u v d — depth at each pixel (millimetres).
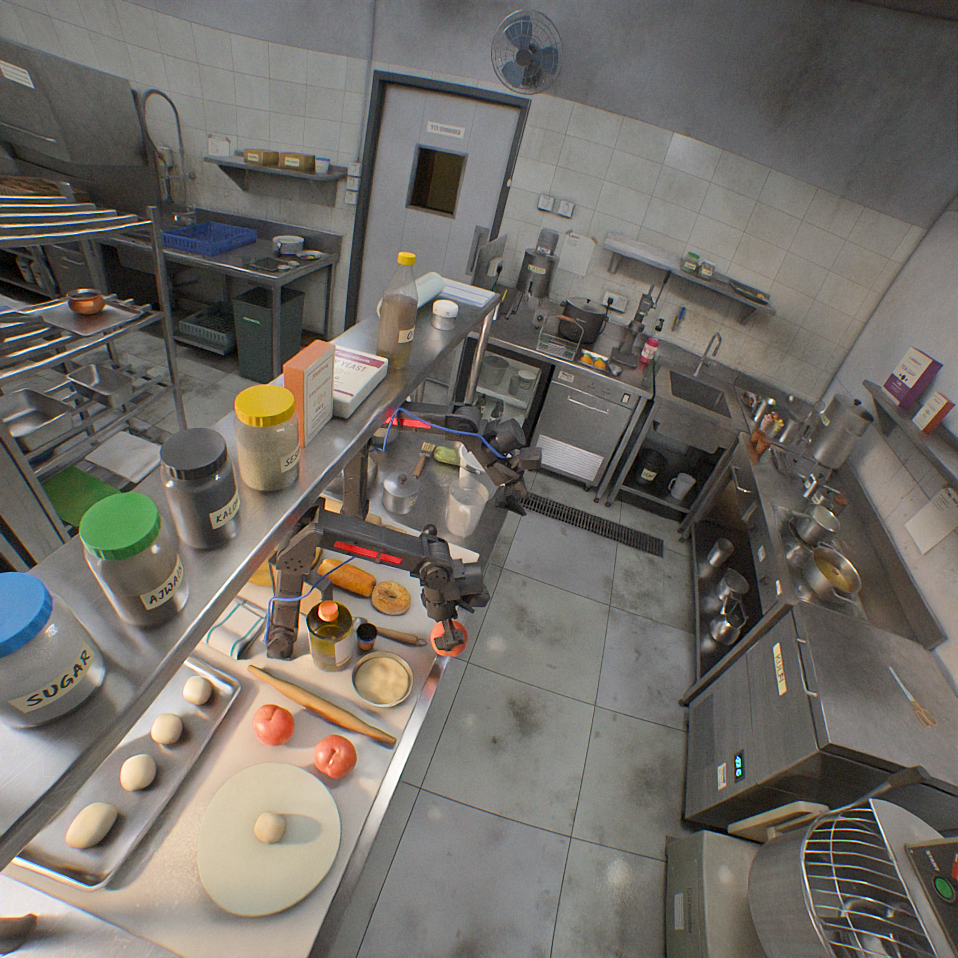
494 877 1384
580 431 2857
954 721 1201
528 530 2771
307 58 2480
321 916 640
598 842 1537
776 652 1492
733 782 1394
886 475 2038
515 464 1048
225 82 2667
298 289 3512
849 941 969
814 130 2079
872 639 1405
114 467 2072
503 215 2838
